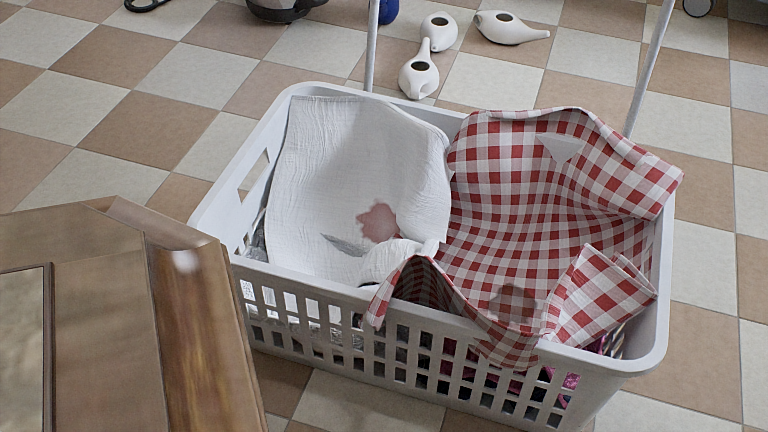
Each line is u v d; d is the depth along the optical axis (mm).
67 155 1404
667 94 1646
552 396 941
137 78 1588
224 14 1792
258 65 1646
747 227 1353
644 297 913
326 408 1048
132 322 492
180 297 552
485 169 1122
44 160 1388
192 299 558
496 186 1124
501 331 830
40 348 467
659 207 1015
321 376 1085
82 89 1550
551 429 1008
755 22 1890
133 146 1429
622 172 1049
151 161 1401
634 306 918
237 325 551
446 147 1134
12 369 455
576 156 1121
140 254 535
